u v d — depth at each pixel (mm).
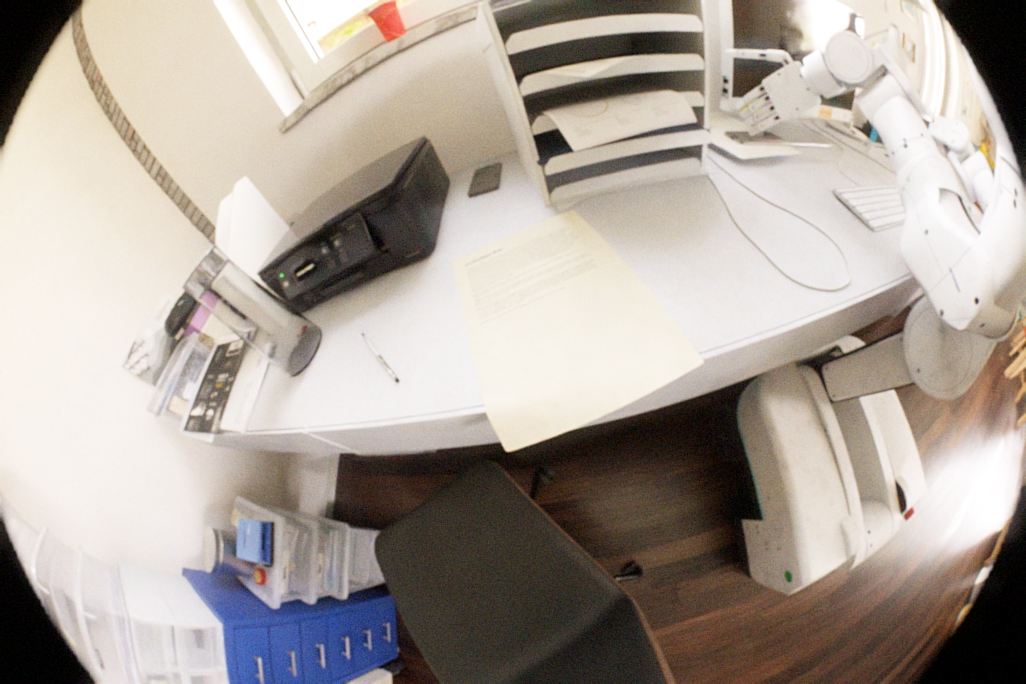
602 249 330
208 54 214
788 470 348
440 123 567
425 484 978
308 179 615
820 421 357
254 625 247
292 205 666
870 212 187
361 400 316
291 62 391
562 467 874
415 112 533
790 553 273
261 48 309
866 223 187
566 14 303
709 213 309
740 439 544
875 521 168
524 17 273
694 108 305
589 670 187
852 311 176
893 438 219
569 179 419
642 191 379
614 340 256
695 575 519
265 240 480
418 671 512
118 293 310
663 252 297
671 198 350
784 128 389
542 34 212
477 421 282
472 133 600
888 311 191
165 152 343
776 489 368
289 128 478
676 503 675
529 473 897
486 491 483
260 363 459
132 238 347
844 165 266
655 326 249
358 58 455
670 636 427
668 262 286
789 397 421
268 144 491
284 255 388
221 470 581
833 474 285
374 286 459
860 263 175
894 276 139
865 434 283
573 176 421
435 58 430
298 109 429
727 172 347
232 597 296
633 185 395
